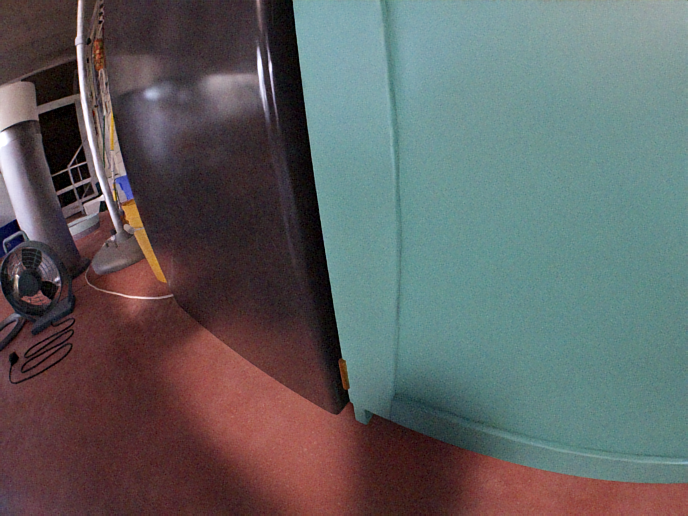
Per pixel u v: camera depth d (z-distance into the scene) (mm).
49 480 138
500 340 131
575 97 63
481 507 179
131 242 904
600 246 80
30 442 177
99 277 789
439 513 186
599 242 80
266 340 290
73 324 521
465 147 100
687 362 55
